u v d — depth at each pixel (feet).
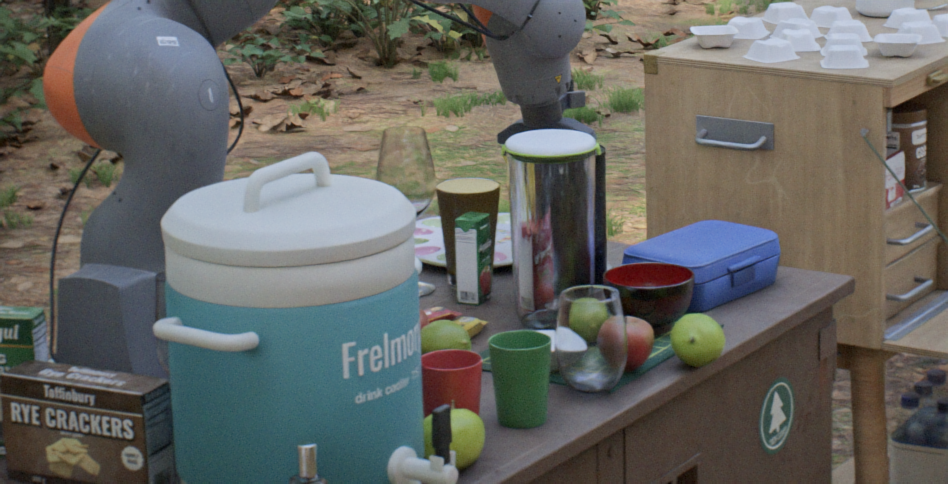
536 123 11.555
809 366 11.289
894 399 18.090
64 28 26.769
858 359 12.198
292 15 30.911
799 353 11.190
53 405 8.895
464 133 26.757
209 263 8.322
